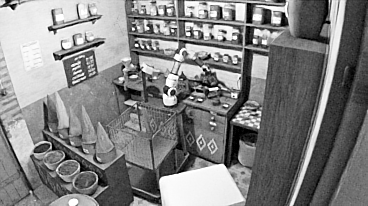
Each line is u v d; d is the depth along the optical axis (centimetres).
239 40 264.0
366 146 35.1
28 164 253.3
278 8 234.9
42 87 252.0
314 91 75.8
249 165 289.1
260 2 227.8
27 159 251.1
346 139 41.4
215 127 275.0
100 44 309.5
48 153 240.5
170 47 334.2
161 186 165.6
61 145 246.2
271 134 91.8
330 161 45.0
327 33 95.4
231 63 283.1
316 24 80.6
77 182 205.0
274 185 100.5
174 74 251.6
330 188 47.0
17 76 223.6
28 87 237.2
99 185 215.7
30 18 220.7
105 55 321.3
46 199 252.6
